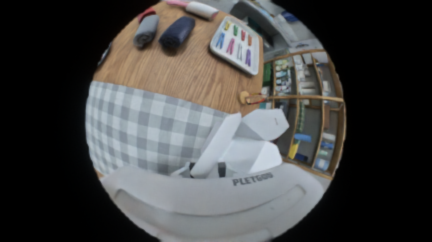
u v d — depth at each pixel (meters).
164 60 0.131
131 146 0.119
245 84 0.225
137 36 0.053
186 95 0.165
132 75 0.103
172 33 0.083
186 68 0.155
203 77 0.174
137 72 0.108
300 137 0.603
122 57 0.072
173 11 0.082
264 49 1.052
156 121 0.144
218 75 0.188
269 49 0.990
